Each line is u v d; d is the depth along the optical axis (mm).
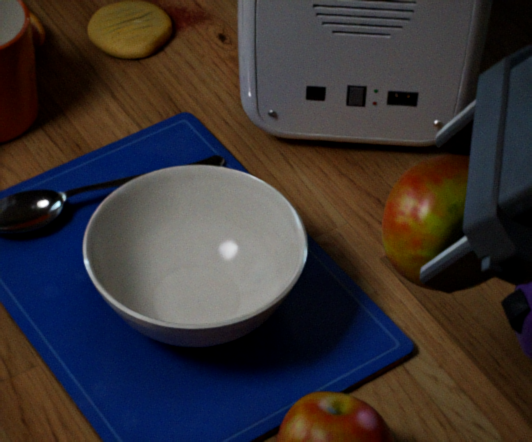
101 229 987
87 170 1104
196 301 1008
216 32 1231
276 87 1082
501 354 995
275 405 955
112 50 1199
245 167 1118
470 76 1062
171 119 1146
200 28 1234
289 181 1108
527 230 698
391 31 1036
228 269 1025
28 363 984
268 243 1012
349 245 1063
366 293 1031
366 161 1125
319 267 1040
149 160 1113
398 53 1050
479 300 1029
